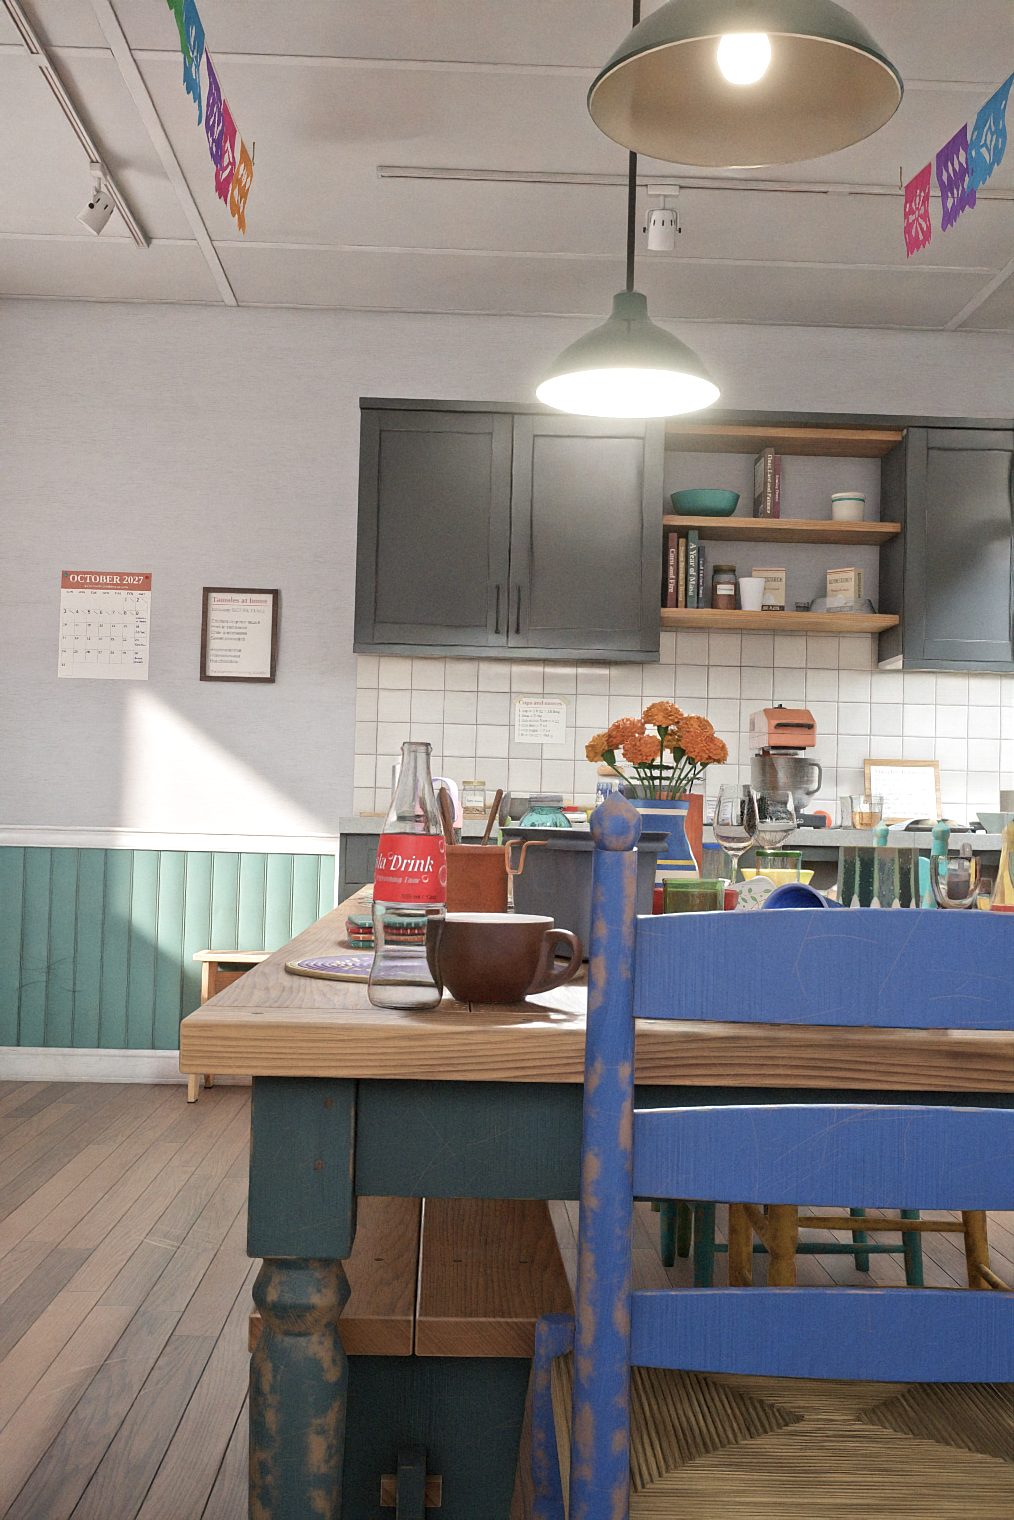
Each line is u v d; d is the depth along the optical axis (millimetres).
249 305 5524
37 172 4429
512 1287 1582
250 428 5529
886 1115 1025
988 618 5245
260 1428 1260
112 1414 2441
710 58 1956
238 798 5478
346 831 4825
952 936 1011
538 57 3685
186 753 5479
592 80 3792
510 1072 1194
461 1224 1822
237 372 5535
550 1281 1606
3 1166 4107
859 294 5256
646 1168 1039
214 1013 1230
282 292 5391
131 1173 4066
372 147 4205
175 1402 2497
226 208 4656
